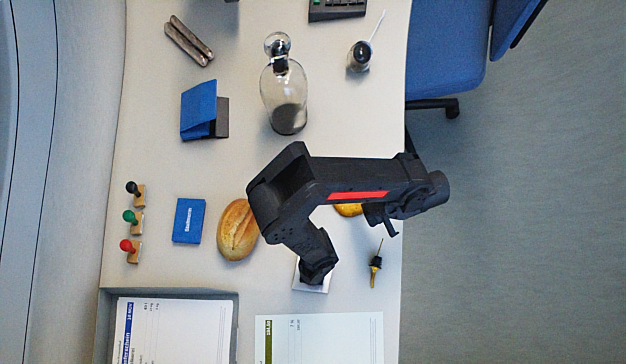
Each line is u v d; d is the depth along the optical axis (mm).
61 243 903
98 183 1029
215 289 950
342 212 953
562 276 1547
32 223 765
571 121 1598
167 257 1028
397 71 973
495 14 1196
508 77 1653
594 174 1565
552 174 1588
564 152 1590
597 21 1624
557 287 1546
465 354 1583
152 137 1068
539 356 1536
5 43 712
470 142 1654
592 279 1529
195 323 992
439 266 1630
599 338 1506
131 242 1030
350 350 929
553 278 1552
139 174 1064
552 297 1546
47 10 802
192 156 1043
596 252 1536
